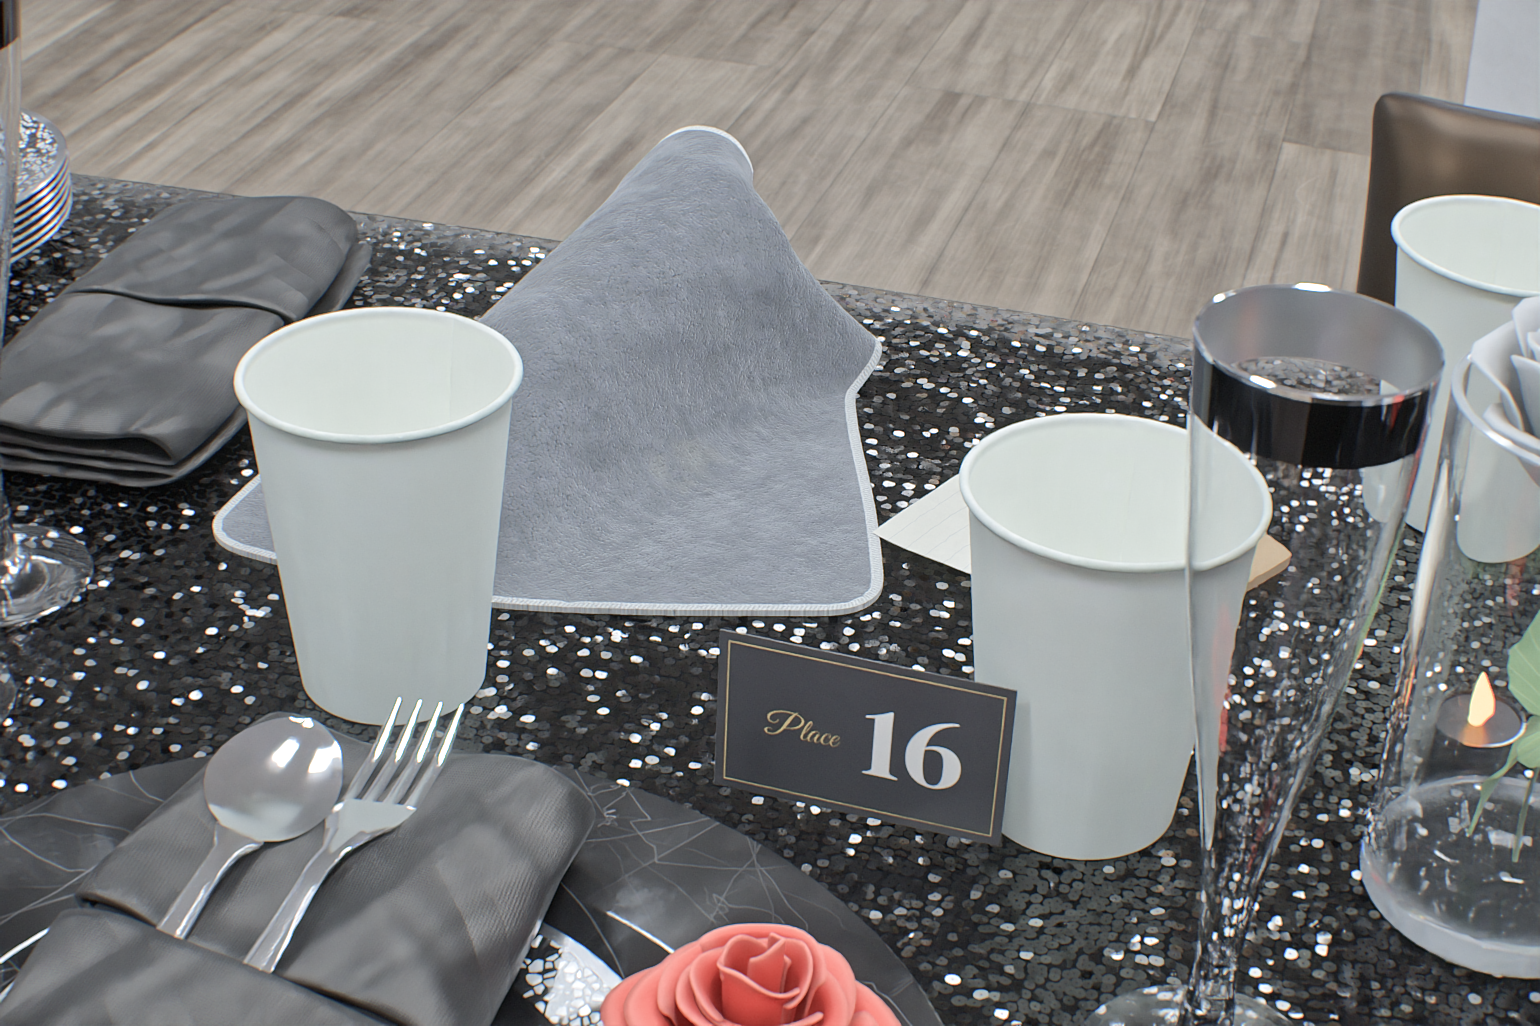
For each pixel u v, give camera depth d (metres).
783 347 0.968
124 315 0.970
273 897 0.647
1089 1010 0.675
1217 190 3.171
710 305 0.936
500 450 0.755
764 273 0.953
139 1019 0.593
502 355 0.773
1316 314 0.572
